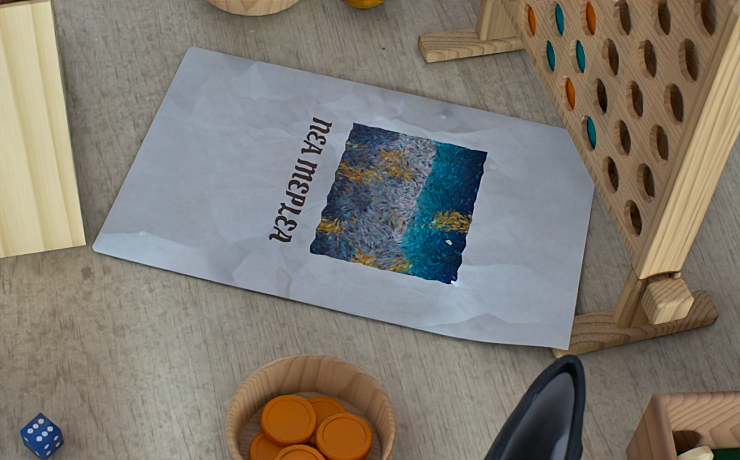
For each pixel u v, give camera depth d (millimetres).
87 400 719
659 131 698
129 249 784
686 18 625
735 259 817
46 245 777
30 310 753
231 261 785
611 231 824
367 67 901
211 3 927
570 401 529
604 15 716
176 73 882
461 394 740
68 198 749
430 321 766
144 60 890
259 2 912
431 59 904
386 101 878
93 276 772
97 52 892
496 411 734
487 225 817
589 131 781
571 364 524
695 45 621
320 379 719
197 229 799
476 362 754
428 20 936
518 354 760
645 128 693
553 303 776
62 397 718
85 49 893
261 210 812
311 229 805
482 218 821
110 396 721
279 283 776
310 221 809
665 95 665
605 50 729
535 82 904
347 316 768
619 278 800
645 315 757
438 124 869
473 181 839
